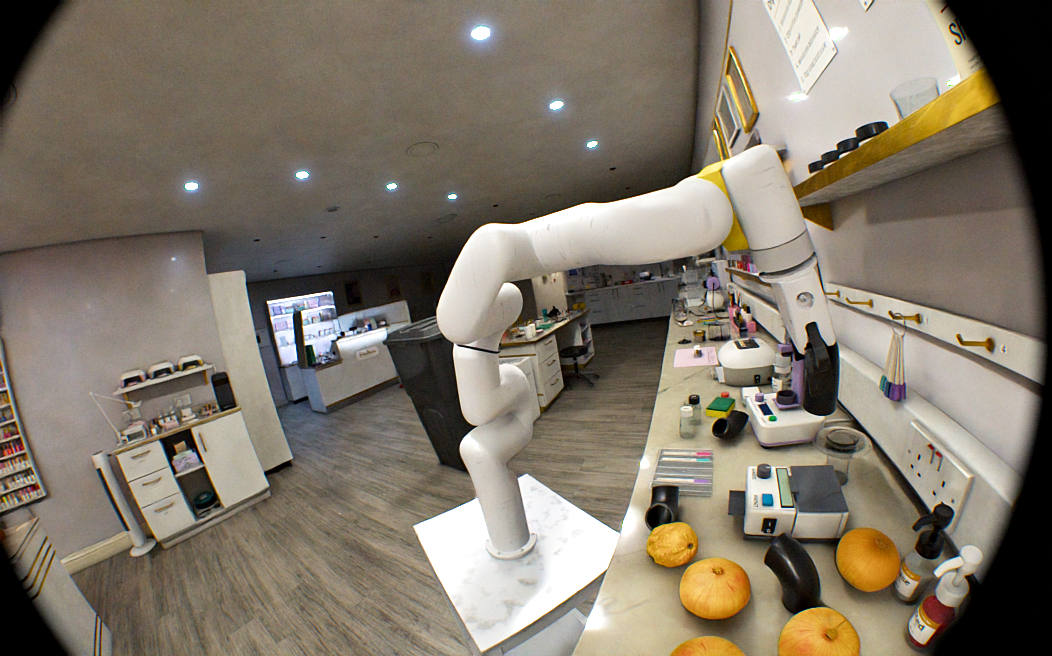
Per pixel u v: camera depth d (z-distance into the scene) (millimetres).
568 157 2872
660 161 3266
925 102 150
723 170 279
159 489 1398
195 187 1515
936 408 212
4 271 697
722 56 939
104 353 1411
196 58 678
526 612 455
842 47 261
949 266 185
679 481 525
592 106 1906
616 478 1860
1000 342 104
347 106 1393
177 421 1689
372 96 1376
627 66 1440
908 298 283
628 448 2171
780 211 251
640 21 1060
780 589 242
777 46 471
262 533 1666
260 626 921
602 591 345
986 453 107
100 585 789
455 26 1021
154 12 408
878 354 382
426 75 1322
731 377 850
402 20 921
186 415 1837
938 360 217
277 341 5419
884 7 135
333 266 5964
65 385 1106
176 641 681
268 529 1716
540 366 3100
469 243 423
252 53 801
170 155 1107
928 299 235
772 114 671
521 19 1034
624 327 6640
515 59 1319
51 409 980
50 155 540
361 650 877
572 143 2537
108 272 1462
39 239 891
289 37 809
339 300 6749
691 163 3354
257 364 2615
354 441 3245
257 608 1027
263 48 804
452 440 2249
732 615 241
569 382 3718
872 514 256
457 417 2145
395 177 2555
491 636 412
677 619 267
